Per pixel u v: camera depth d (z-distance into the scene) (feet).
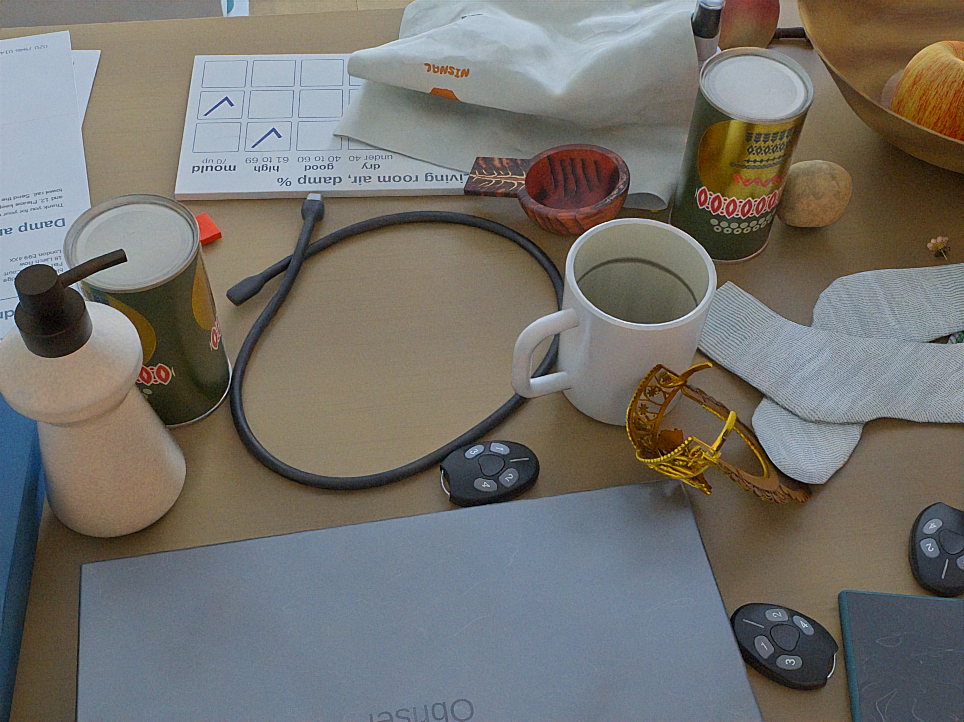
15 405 1.753
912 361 2.319
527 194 2.474
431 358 2.332
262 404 2.249
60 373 1.741
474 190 2.508
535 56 2.679
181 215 2.015
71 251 1.956
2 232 2.487
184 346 2.053
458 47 2.672
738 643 1.943
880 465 2.207
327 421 2.230
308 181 2.602
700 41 2.549
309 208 2.517
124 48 2.908
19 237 2.479
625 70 2.551
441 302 2.424
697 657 1.874
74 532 2.065
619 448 2.212
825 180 2.474
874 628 1.961
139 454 1.939
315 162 2.641
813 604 2.024
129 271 1.931
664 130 2.710
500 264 2.496
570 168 2.583
